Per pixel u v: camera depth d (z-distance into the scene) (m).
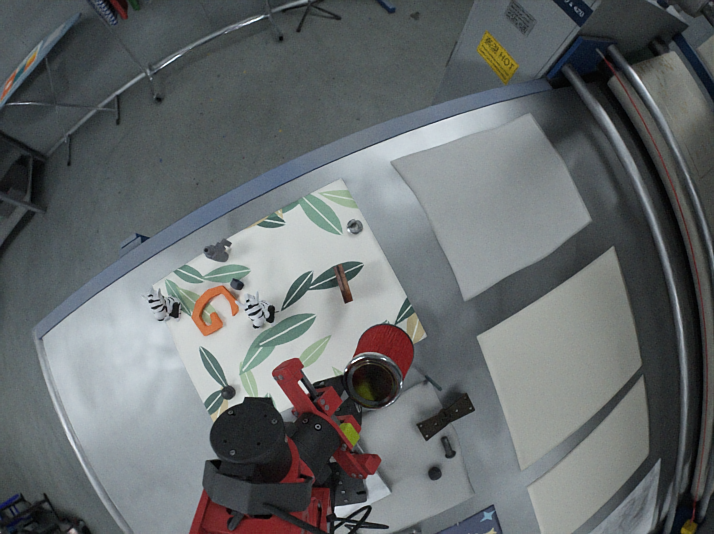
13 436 1.225
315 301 0.445
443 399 0.427
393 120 0.482
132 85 1.566
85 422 0.414
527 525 0.390
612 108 0.501
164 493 0.401
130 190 1.462
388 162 0.471
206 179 1.463
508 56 0.567
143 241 0.483
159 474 0.407
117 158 1.491
